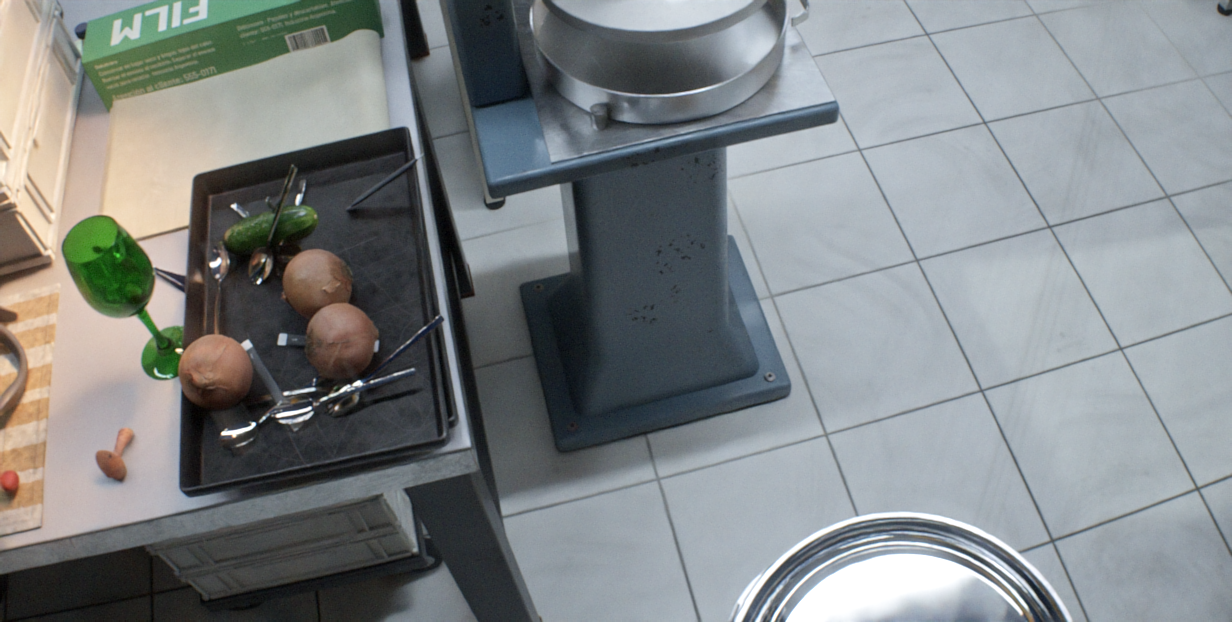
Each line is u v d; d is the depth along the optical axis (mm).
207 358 974
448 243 2101
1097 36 2617
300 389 1020
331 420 1008
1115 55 2569
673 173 1592
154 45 1297
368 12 1355
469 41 1353
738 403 2018
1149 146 2373
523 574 1872
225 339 997
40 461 1031
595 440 1998
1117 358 2036
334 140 1273
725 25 1300
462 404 1046
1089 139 2398
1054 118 2446
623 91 1442
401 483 1043
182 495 1002
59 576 1914
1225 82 2490
